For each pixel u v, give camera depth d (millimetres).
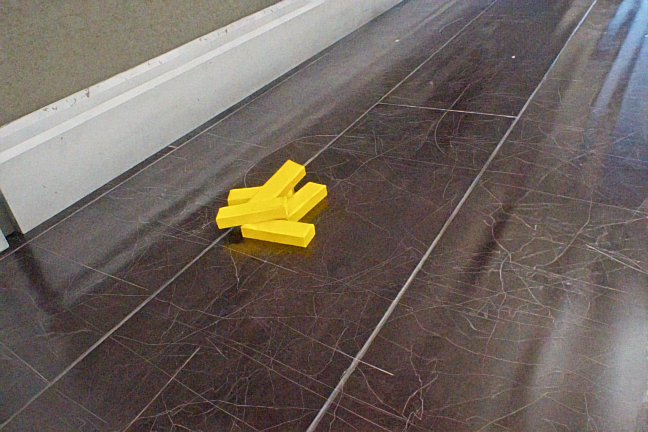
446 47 744
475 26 810
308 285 362
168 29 569
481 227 392
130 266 405
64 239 448
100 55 507
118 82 521
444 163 477
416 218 412
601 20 761
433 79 650
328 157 513
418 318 324
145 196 493
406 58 726
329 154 518
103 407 297
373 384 288
